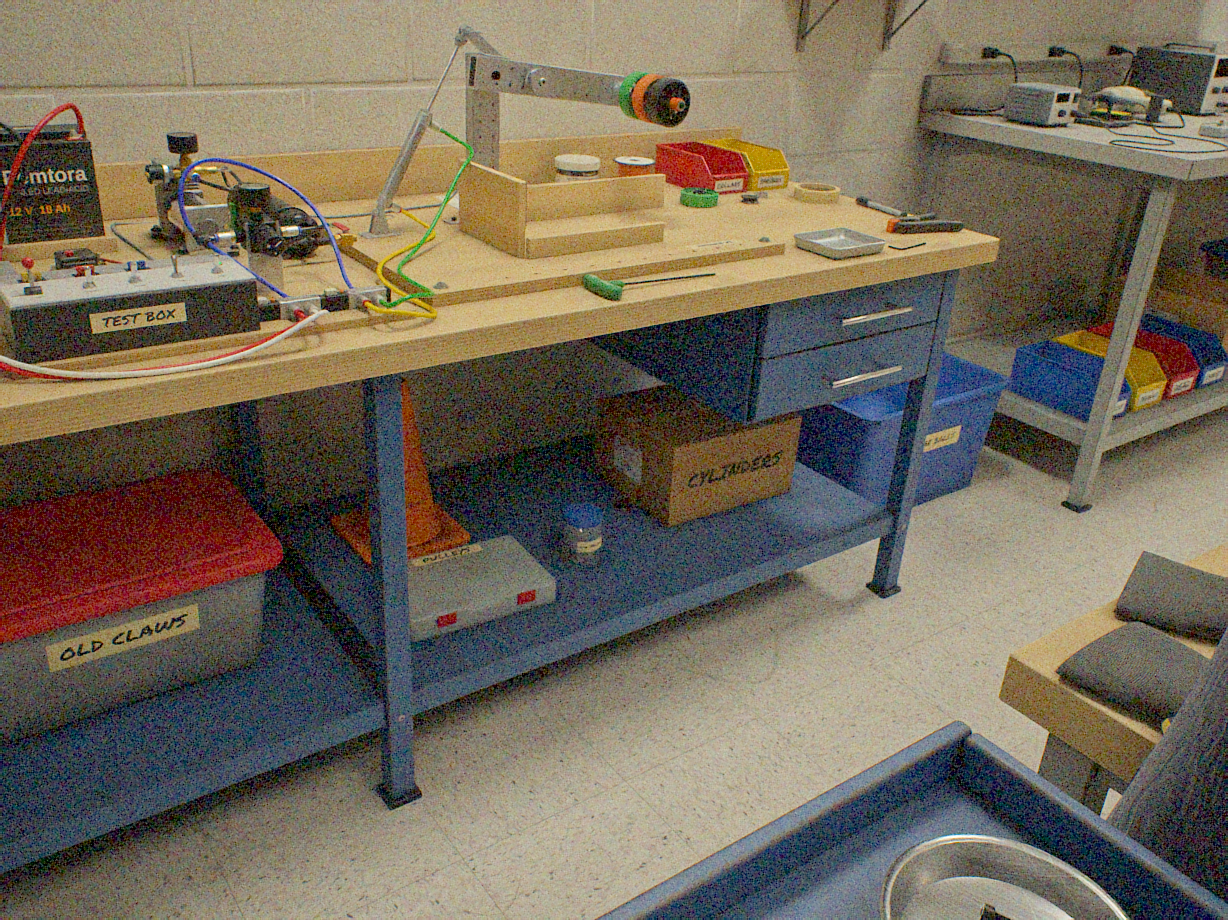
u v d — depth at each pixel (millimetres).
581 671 2029
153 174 1516
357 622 1794
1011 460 3007
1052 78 3088
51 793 1413
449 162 2069
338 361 1281
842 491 2334
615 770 1792
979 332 3416
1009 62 2985
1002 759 548
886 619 2247
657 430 2136
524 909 1526
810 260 1772
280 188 1895
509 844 1634
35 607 1425
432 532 2038
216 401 1211
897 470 2218
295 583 2245
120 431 1919
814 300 1814
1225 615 813
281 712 1580
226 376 1206
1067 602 2347
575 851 1628
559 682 1995
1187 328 3154
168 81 1747
